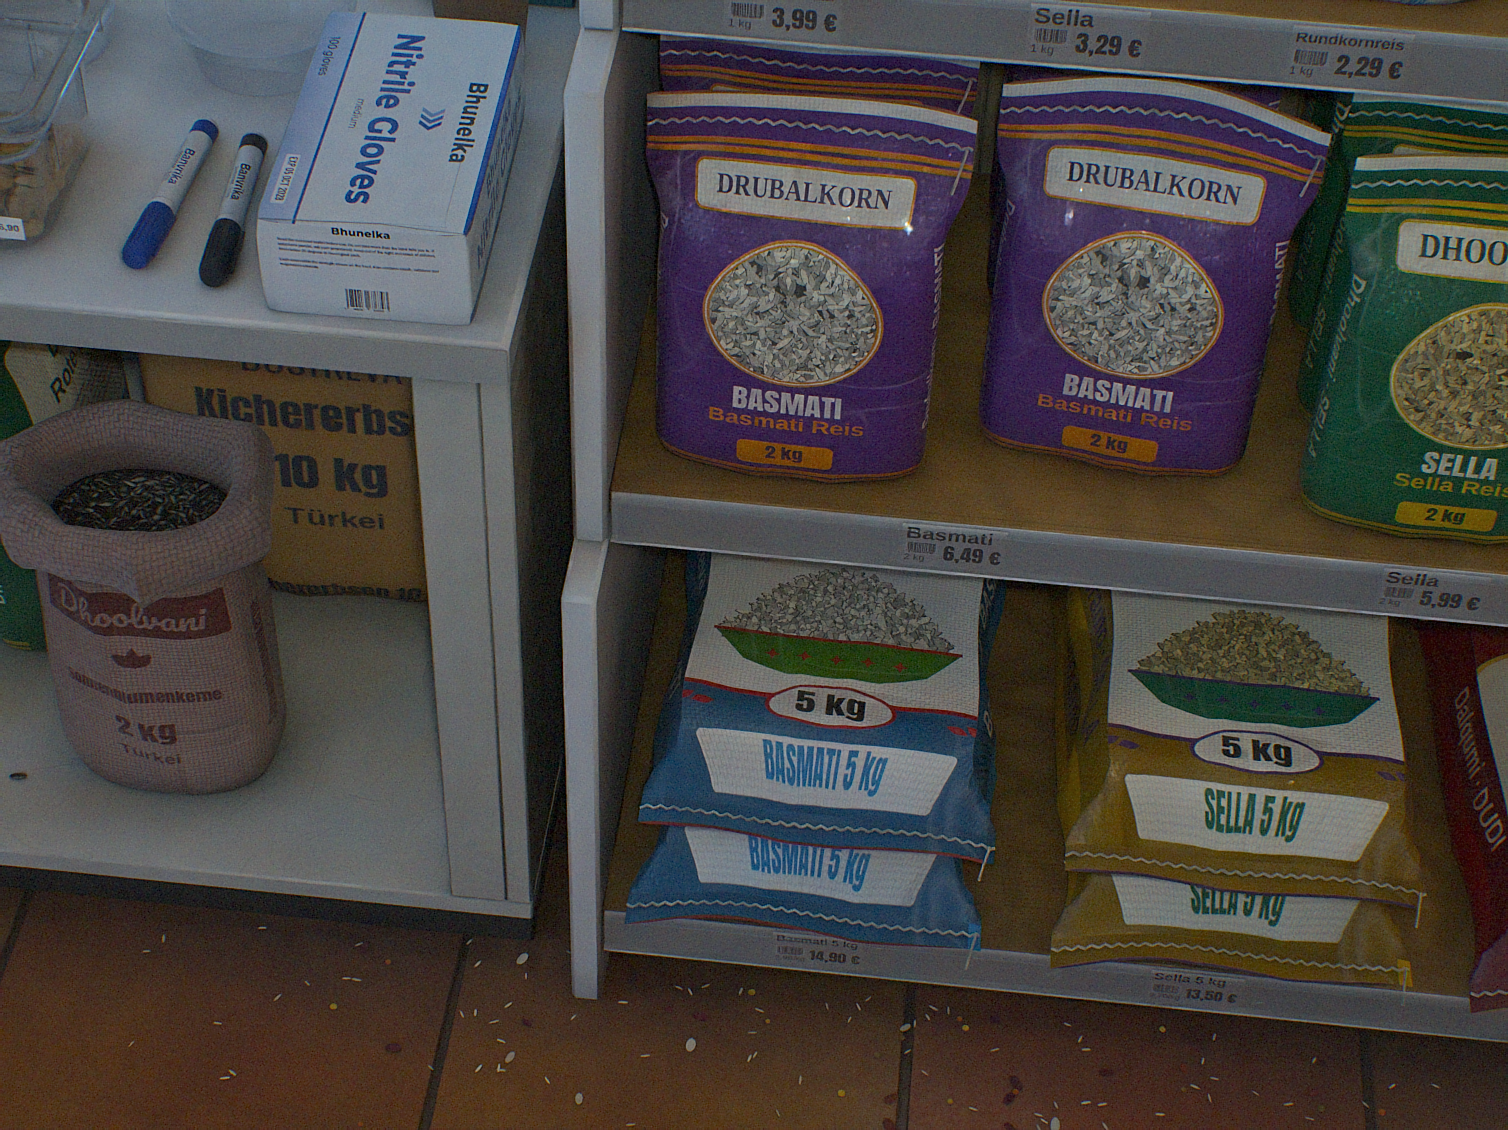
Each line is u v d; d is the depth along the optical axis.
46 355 1.859
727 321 1.546
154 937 1.933
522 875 1.821
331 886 1.852
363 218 1.442
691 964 1.931
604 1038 1.882
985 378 1.631
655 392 1.689
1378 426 1.550
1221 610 1.817
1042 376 1.601
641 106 1.603
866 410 1.577
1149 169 1.524
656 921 1.802
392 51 1.558
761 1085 1.858
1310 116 1.737
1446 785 1.915
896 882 1.801
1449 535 1.601
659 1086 1.855
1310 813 1.713
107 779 1.905
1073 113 1.520
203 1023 1.880
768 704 1.745
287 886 1.858
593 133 1.422
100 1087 1.839
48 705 1.962
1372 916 1.789
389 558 1.999
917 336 1.543
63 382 1.874
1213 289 1.533
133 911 1.950
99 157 1.583
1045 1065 1.878
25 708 1.959
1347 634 1.806
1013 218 1.547
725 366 1.569
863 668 1.769
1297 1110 1.858
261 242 1.449
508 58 1.558
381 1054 1.866
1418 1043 1.902
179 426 1.780
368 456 1.927
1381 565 1.598
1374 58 1.415
